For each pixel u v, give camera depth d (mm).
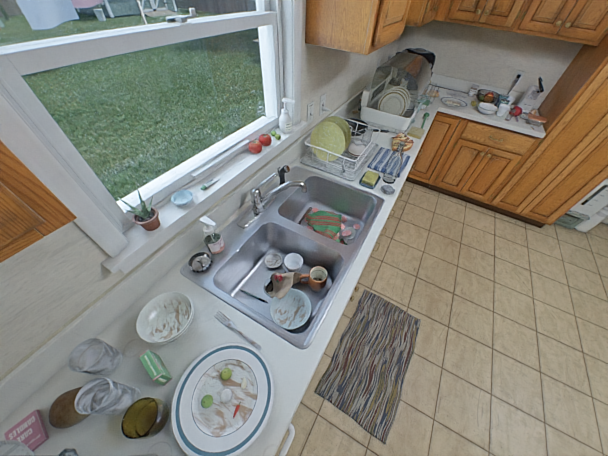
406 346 1577
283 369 670
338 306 804
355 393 1389
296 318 948
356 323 1664
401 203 2569
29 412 570
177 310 741
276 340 721
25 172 239
